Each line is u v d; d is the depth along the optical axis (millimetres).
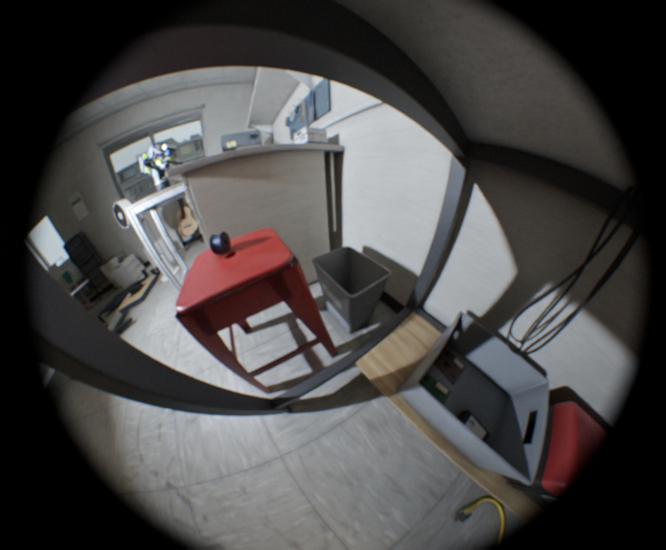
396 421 300
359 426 302
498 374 202
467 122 90
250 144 896
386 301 703
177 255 729
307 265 759
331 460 212
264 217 495
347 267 664
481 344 252
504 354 191
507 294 222
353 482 152
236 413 144
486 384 221
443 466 138
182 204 1304
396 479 144
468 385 240
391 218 486
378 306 711
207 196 320
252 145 913
